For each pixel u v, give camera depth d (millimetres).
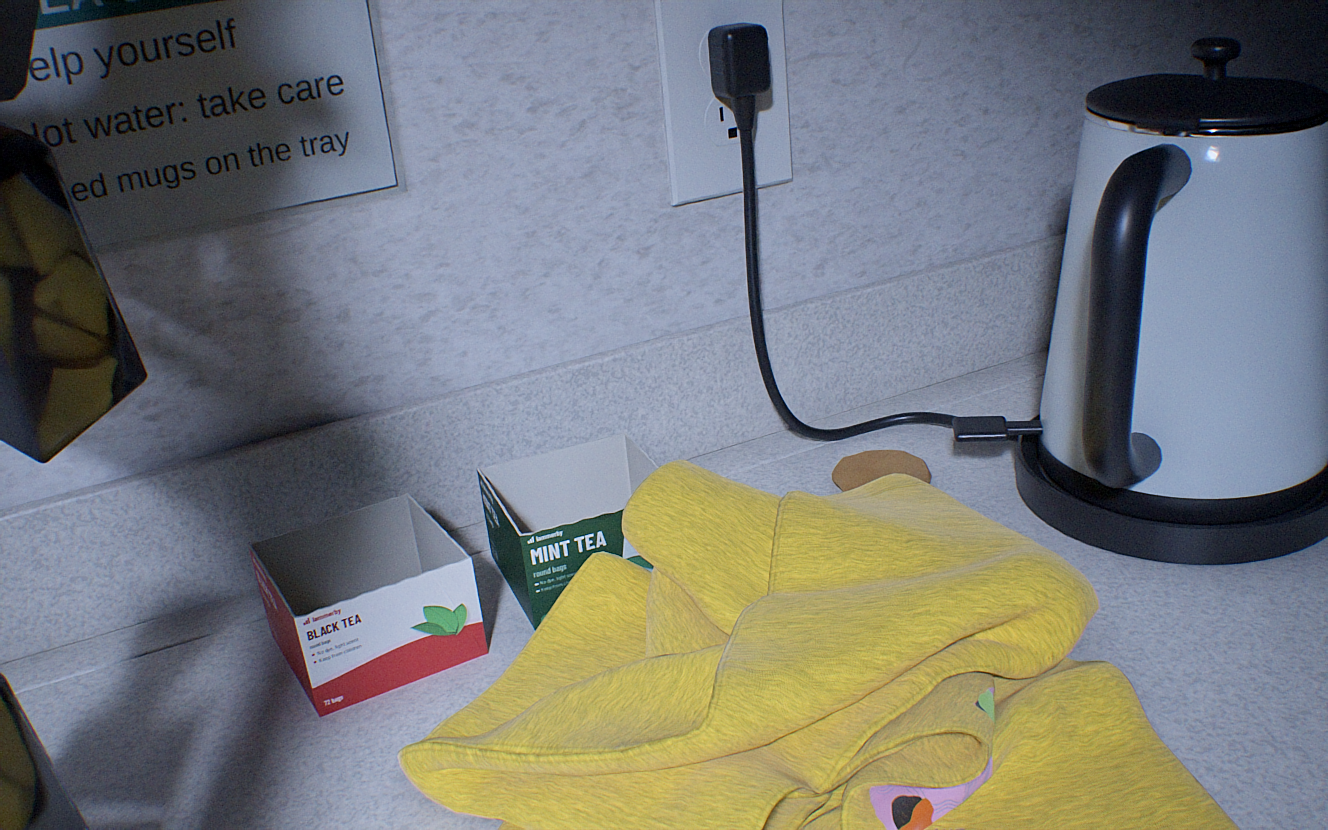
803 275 795
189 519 651
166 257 617
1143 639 565
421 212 670
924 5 771
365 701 577
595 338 742
